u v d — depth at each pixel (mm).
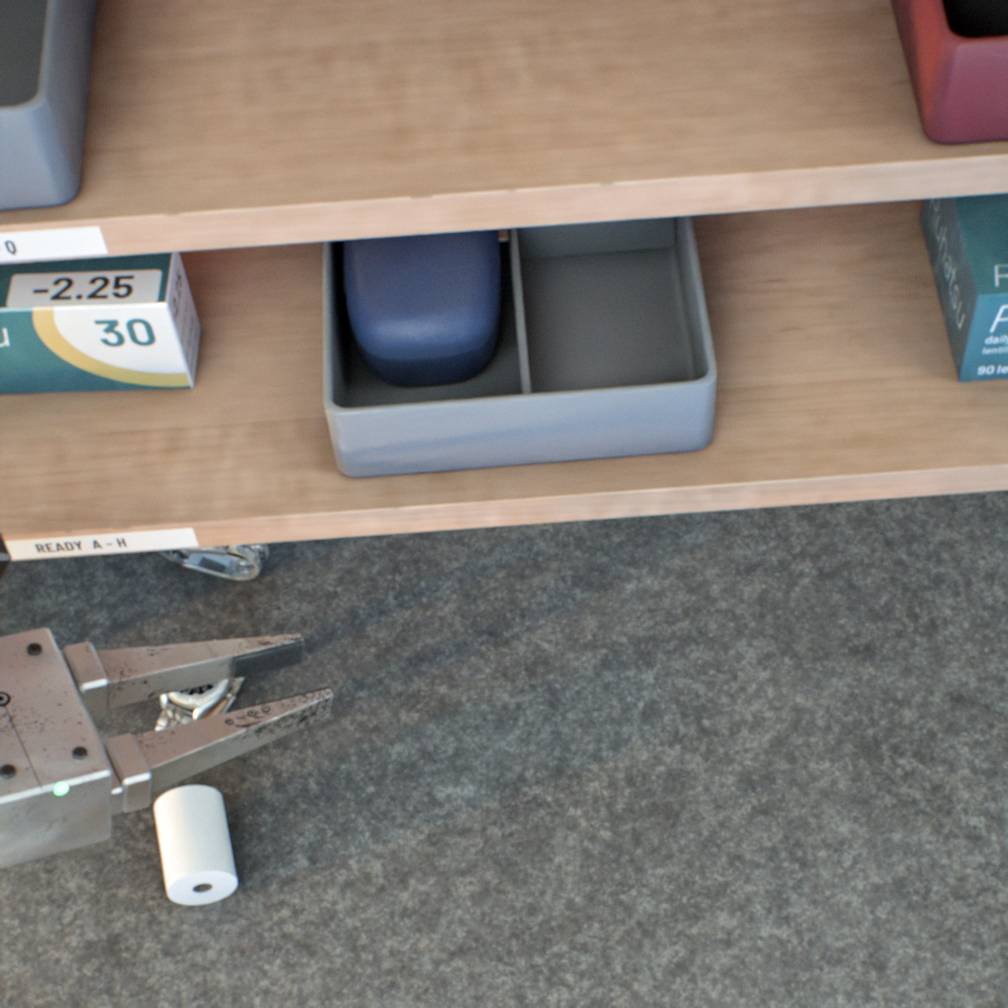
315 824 1074
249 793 1087
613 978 1016
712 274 835
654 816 1069
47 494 780
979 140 638
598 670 1125
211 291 840
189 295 805
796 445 780
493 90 665
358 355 811
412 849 1063
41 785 673
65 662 731
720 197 646
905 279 829
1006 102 623
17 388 807
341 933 1036
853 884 1041
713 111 655
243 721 732
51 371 797
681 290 821
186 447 791
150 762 708
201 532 775
